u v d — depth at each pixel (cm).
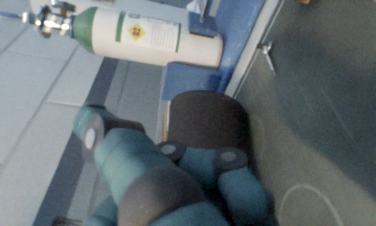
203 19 37.8
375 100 12.7
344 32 15.5
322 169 15.8
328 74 16.4
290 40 21.7
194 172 7.4
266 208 6.1
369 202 12.3
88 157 6.3
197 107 25.1
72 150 61.2
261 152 24.2
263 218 6.1
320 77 17.2
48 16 36.7
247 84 30.2
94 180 56.9
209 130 23.3
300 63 19.8
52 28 37.3
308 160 17.2
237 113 26.4
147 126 72.9
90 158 6.2
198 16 39.5
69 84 78.0
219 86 39.2
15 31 91.6
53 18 36.8
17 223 47.0
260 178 23.7
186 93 26.7
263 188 6.3
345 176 13.9
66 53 89.0
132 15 37.8
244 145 25.1
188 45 38.3
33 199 50.8
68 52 89.7
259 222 6.7
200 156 7.6
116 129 6.0
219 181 7.1
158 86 87.8
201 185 7.5
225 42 39.3
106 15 36.4
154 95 83.8
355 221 12.9
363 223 12.4
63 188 53.9
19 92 70.7
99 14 36.2
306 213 16.6
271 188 21.5
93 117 6.5
